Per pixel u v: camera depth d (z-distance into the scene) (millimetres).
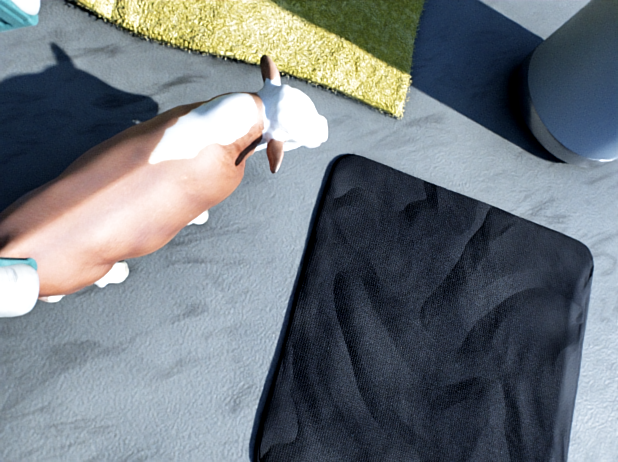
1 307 119
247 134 197
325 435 248
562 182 322
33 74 255
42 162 247
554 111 293
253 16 287
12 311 122
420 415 262
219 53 278
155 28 272
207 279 255
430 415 263
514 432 273
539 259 300
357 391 257
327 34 296
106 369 234
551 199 317
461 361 274
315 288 264
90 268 186
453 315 278
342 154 288
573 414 289
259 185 272
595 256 316
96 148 194
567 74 278
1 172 241
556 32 296
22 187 242
